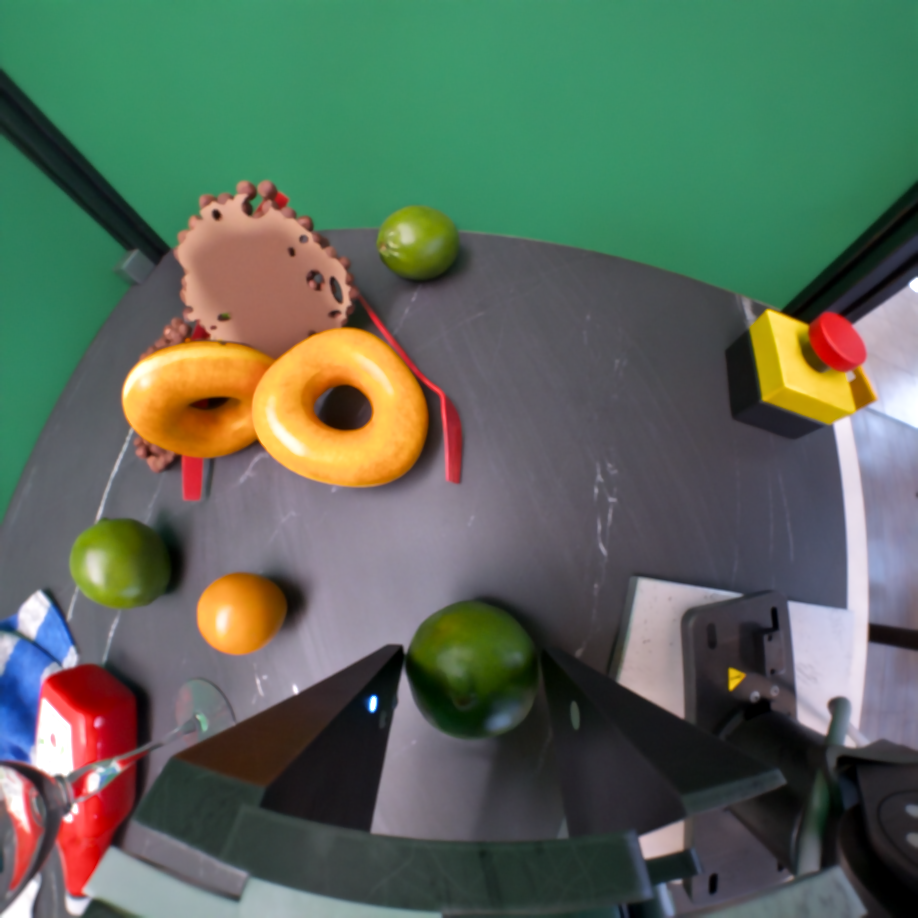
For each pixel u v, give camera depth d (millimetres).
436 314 231
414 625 165
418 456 178
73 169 180
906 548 807
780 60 78
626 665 138
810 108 89
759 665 117
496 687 95
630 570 166
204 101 150
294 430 143
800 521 163
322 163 209
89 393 250
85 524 197
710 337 212
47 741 98
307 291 177
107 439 225
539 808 125
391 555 178
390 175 217
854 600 143
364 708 69
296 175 222
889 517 859
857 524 159
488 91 142
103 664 158
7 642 138
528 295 232
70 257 225
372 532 183
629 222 208
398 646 114
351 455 152
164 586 166
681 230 197
